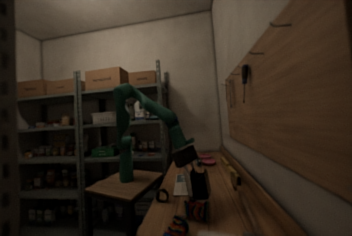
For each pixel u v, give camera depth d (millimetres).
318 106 332
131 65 1882
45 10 1577
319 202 367
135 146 1765
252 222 517
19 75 1824
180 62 1780
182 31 1789
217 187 828
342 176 289
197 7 1684
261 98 607
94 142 1929
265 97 572
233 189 793
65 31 1948
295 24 384
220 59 1441
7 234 255
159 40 1832
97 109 1938
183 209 649
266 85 558
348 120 269
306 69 359
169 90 1790
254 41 663
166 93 1779
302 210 431
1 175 236
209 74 1719
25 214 1778
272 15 508
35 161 1582
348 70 263
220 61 1448
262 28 583
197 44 1754
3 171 261
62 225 1673
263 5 563
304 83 368
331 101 300
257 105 650
